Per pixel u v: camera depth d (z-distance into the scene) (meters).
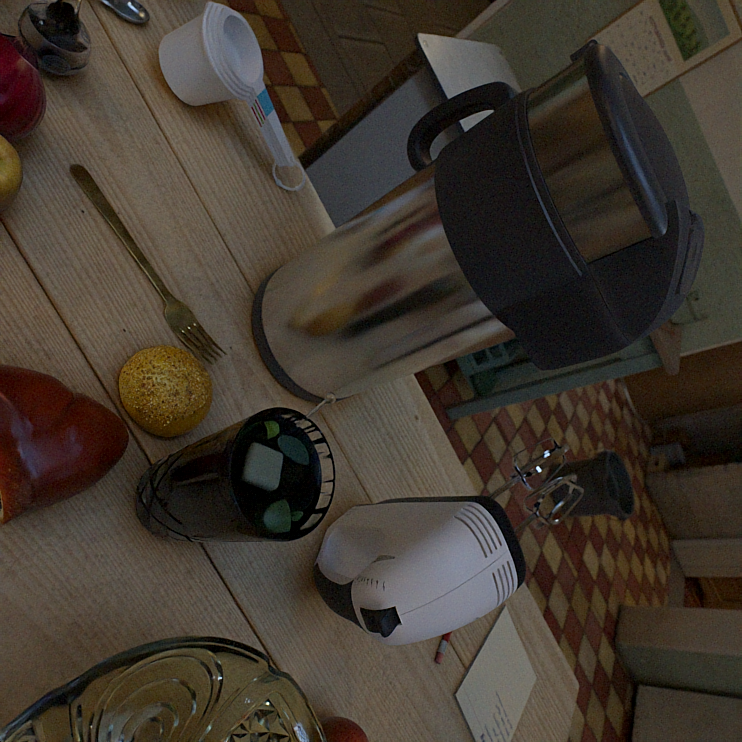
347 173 0.980
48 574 0.317
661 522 3.576
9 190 0.322
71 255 0.388
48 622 0.309
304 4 2.244
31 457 0.287
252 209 0.544
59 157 0.406
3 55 0.324
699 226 0.330
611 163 0.263
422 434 0.637
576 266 0.297
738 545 3.300
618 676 2.416
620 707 2.338
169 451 0.396
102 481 0.355
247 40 0.502
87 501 0.345
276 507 0.291
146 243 0.438
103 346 0.385
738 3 1.370
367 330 0.401
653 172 0.270
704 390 3.566
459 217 0.321
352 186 0.987
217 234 0.498
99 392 0.372
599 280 0.295
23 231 0.369
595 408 3.326
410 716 0.486
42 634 0.305
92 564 0.335
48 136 0.405
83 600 0.326
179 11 0.557
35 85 0.345
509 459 2.307
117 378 0.385
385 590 0.335
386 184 0.945
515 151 0.295
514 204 0.296
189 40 0.462
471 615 0.343
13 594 0.301
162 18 0.535
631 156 0.257
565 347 0.328
